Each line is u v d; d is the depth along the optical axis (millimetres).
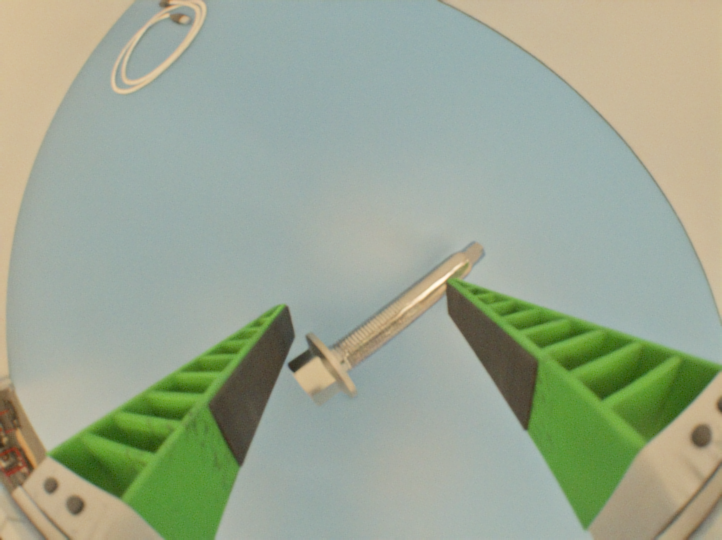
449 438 185
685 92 74
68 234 214
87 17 155
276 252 192
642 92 113
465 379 184
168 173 199
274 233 192
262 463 197
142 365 205
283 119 191
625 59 103
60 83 197
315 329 191
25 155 202
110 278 207
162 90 200
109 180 206
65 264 216
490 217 181
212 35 196
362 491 191
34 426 255
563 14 113
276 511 198
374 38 184
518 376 54
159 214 200
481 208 181
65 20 119
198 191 197
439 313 185
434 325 185
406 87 183
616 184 171
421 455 187
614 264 173
